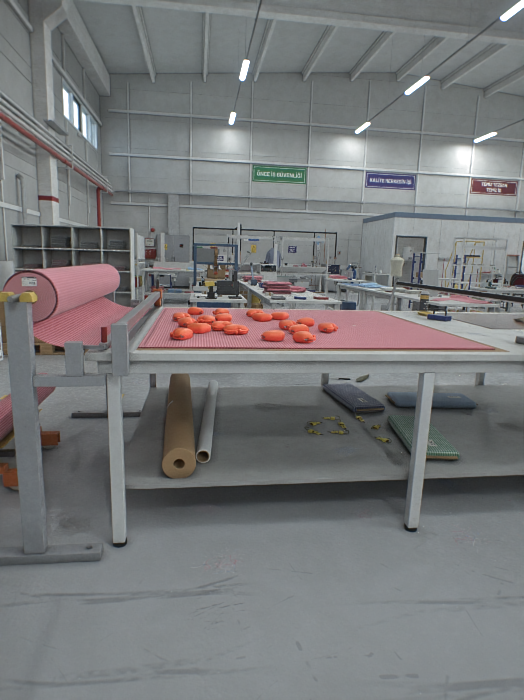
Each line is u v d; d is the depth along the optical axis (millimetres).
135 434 2559
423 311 3622
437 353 1997
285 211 18022
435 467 2261
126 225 17433
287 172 17810
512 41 11133
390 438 2617
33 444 1772
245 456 2321
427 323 2986
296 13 10278
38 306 1822
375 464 2275
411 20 10623
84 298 2301
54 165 10426
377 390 3586
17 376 1714
